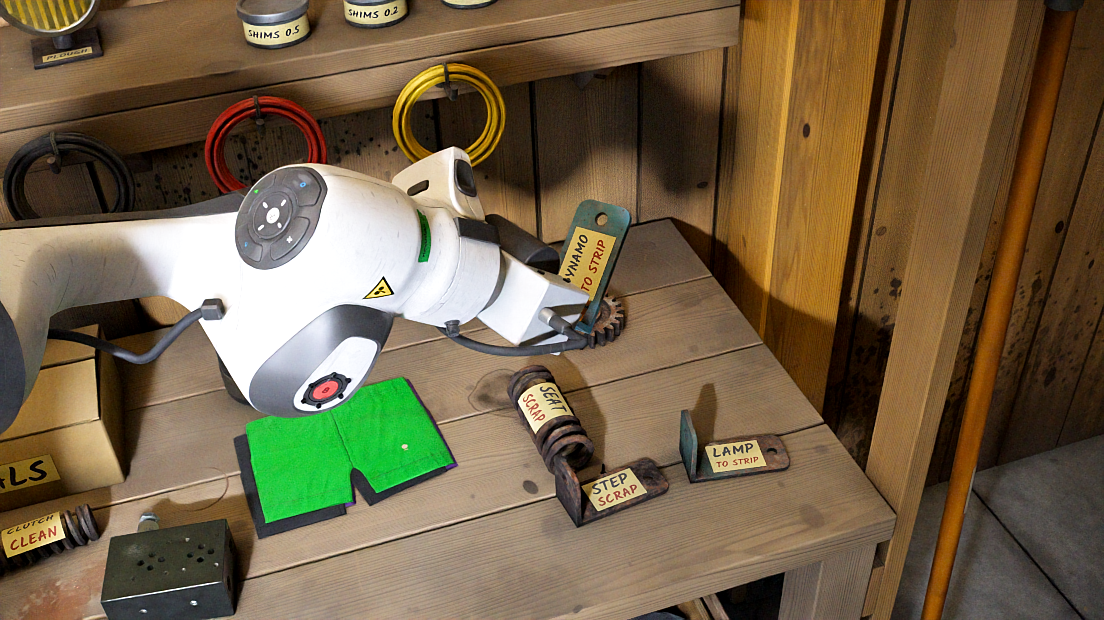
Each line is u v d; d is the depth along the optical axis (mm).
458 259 754
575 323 843
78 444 1222
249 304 701
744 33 1539
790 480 1240
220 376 1419
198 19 1225
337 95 1170
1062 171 1924
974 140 926
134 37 1192
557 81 1503
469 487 1250
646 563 1154
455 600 1126
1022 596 2128
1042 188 1933
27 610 1133
